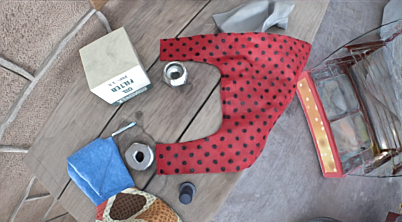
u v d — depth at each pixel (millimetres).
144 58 367
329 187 1082
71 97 349
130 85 301
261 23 366
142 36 380
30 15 249
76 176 300
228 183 313
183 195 238
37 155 320
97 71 258
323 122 1035
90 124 336
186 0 404
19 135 357
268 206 1065
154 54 369
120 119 339
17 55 268
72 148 325
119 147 327
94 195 296
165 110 343
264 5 341
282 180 1102
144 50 372
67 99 348
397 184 1065
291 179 1102
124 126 336
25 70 298
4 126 305
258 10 350
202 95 349
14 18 227
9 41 240
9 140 334
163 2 403
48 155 321
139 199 296
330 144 1004
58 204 685
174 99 347
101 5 325
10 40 241
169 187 311
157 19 391
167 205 292
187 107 344
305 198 1071
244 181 1104
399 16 1122
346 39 1361
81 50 268
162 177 315
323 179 1096
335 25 1391
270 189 1090
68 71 410
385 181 1075
